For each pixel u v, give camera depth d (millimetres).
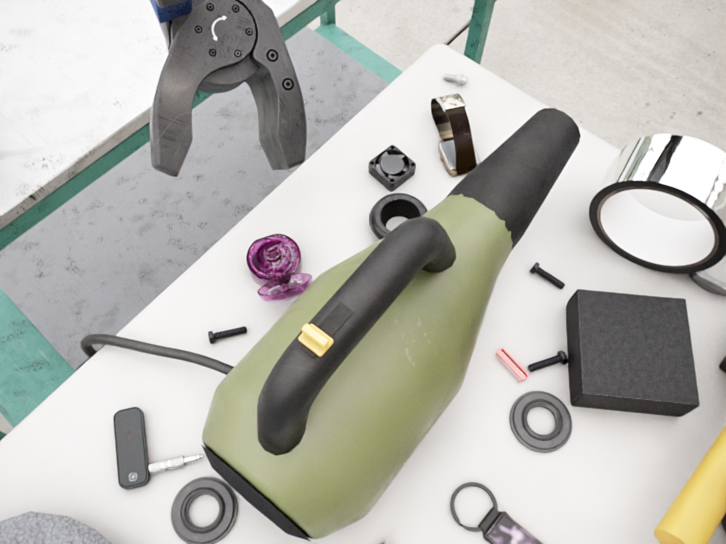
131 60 633
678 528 382
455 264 411
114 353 492
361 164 573
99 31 650
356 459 356
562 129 487
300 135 461
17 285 980
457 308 400
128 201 1048
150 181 1066
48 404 476
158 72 626
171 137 432
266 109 487
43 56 634
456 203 449
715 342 502
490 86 614
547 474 456
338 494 353
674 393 451
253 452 350
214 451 366
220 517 435
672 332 471
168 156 436
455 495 446
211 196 1054
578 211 553
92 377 484
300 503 350
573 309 490
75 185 600
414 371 374
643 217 540
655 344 467
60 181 581
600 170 573
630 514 445
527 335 503
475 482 450
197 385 482
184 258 1003
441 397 393
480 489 451
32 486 449
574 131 494
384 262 326
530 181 463
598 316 476
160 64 631
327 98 1148
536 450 461
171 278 988
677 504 395
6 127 595
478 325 421
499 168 463
